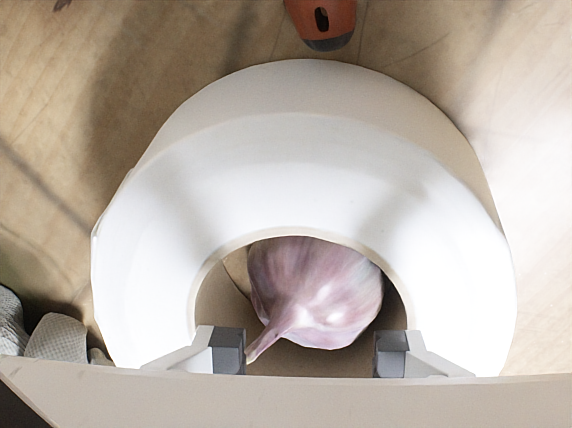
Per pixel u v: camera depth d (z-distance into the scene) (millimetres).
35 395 140
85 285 303
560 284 285
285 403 145
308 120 200
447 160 209
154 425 134
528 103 249
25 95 261
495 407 143
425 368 182
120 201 218
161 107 260
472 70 245
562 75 242
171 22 244
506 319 229
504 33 237
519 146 257
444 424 137
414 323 232
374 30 241
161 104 259
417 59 244
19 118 266
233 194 213
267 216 216
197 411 140
